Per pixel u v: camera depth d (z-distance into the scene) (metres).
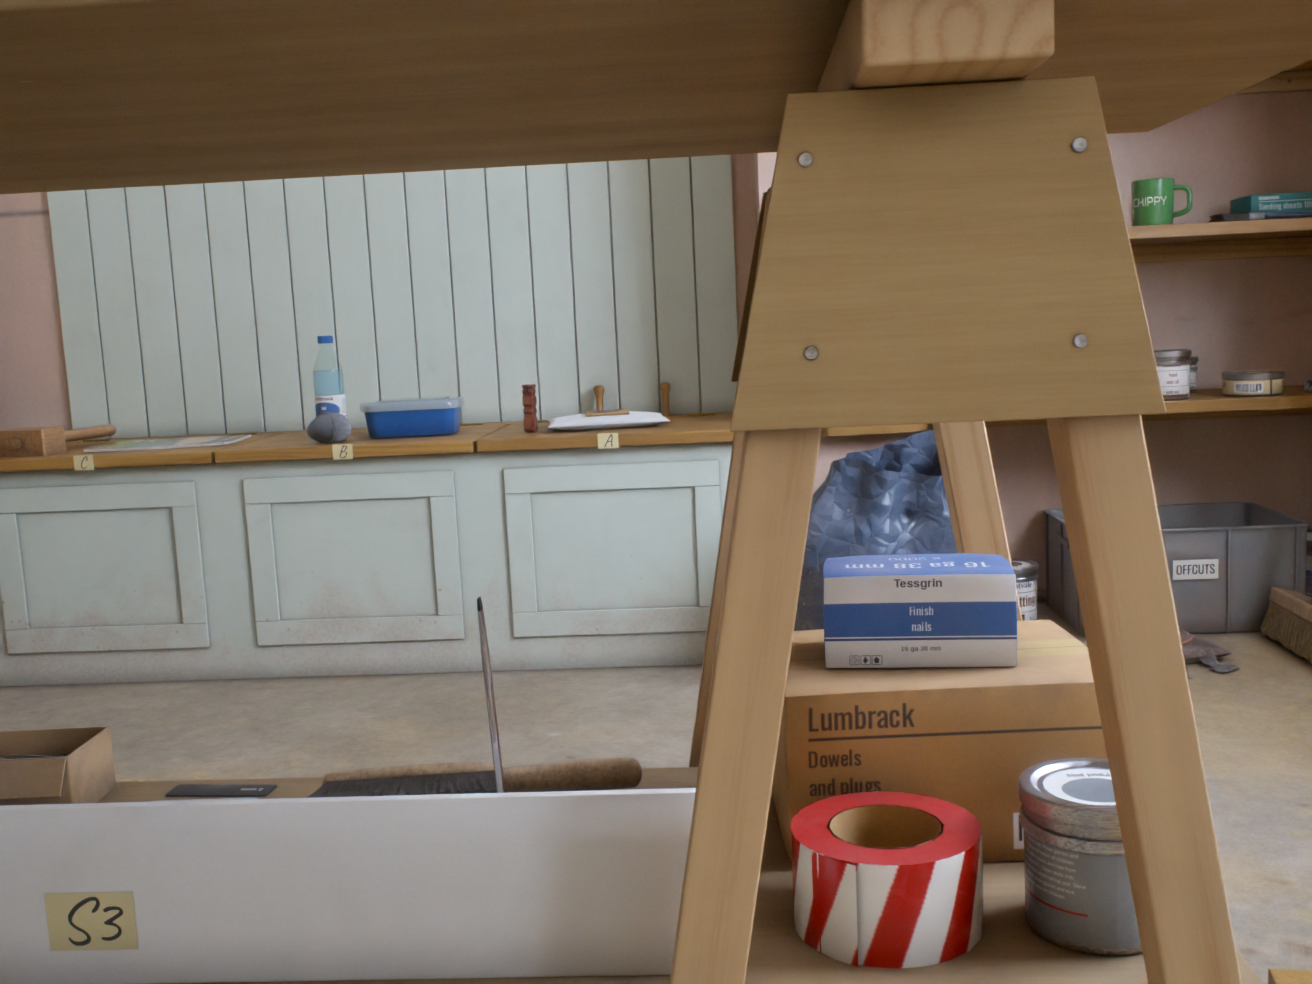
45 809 0.857
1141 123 1.193
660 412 2.963
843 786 0.976
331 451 2.536
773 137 1.171
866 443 2.628
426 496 2.554
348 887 0.842
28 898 0.856
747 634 0.720
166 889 0.850
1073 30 0.768
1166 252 2.835
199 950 0.854
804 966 0.842
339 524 2.577
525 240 2.915
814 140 0.670
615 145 1.174
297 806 0.846
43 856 0.851
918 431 2.619
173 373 3.000
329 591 2.597
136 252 2.967
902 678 0.998
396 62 0.768
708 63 0.816
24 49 0.690
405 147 1.124
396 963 0.848
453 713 2.330
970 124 0.664
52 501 2.597
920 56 0.609
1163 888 0.727
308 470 2.566
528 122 1.018
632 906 0.834
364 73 0.796
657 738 2.137
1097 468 0.697
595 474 2.530
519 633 2.582
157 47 0.700
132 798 1.213
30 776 1.145
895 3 0.606
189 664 2.634
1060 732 0.969
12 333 3.021
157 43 0.691
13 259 2.997
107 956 0.858
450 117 0.976
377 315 2.956
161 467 2.581
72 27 0.648
